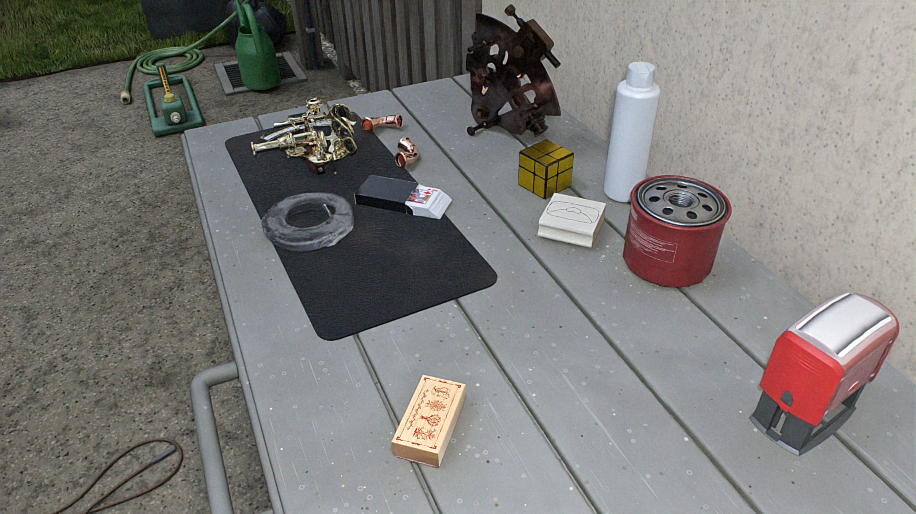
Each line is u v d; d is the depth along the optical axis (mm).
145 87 2642
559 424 585
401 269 751
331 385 625
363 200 848
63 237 1899
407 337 672
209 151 977
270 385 626
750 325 675
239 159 951
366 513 522
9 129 2435
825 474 540
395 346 662
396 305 705
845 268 736
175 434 1358
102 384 1466
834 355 494
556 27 1151
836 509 515
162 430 1366
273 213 815
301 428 587
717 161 877
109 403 1423
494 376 629
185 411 1403
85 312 1650
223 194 885
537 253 775
